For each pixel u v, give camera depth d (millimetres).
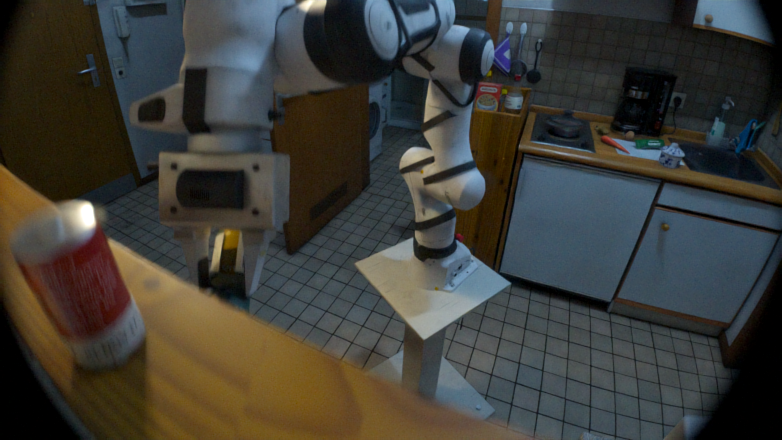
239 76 305
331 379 105
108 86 2505
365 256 2190
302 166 2088
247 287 329
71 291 87
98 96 2436
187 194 301
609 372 1467
